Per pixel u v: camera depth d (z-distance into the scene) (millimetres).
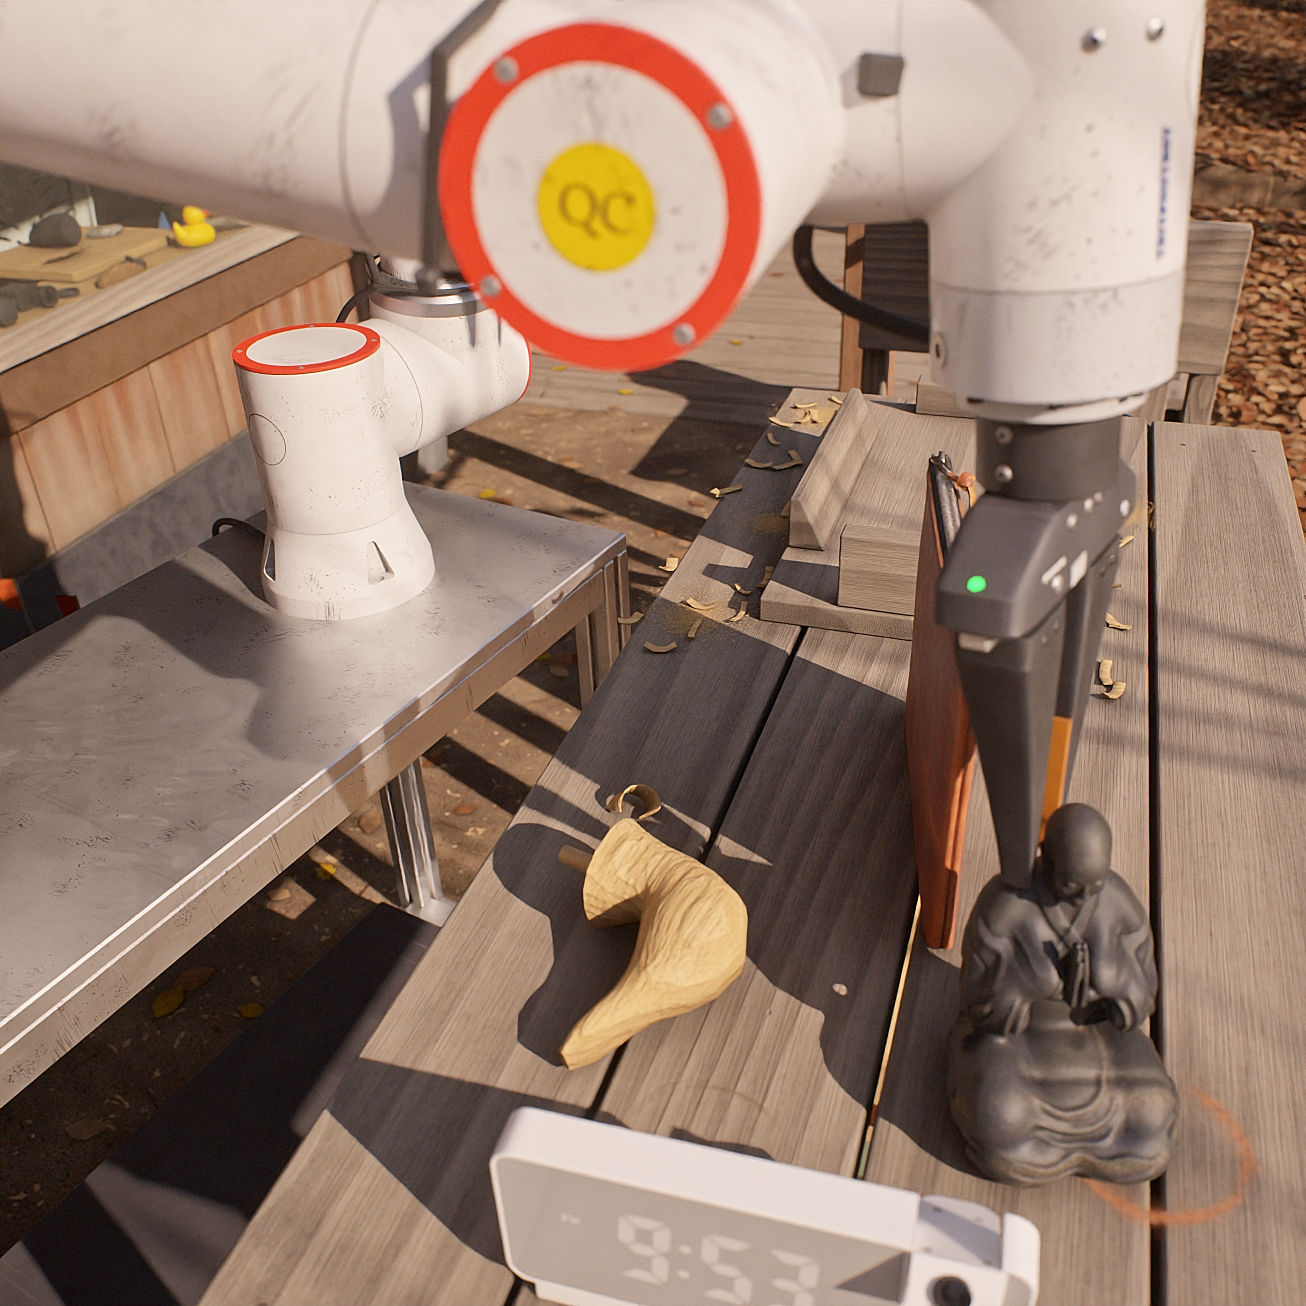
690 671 839
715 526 1021
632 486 2997
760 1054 567
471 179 296
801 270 427
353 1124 542
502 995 602
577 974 612
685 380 3591
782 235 322
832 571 911
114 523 2470
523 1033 582
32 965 717
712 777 741
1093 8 336
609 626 1176
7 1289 1059
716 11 312
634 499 2935
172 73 310
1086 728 770
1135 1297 466
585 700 1240
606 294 301
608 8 298
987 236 374
